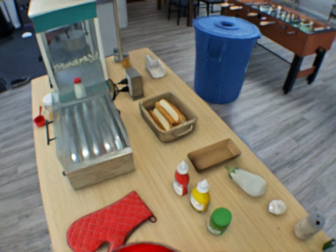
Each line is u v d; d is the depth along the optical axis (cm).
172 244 67.3
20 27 491.0
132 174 86.6
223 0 424.7
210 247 66.3
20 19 461.3
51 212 73.6
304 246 63.7
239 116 243.5
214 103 258.5
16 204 164.6
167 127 100.7
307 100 266.7
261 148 211.0
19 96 273.5
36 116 110.5
